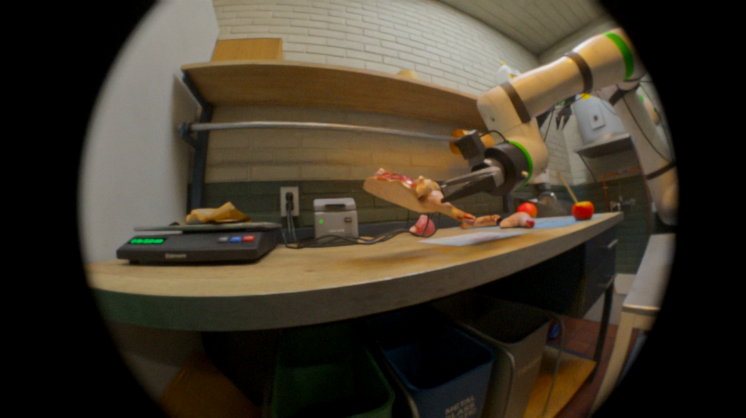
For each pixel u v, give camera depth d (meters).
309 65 0.629
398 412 0.434
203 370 0.476
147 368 0.264
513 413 0.446
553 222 0.646
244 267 0.282
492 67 1.437
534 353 0.470
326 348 0.659
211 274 0.227
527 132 0.379
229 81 0.614
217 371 0.541
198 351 0.541
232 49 0.558
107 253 0.243
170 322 0.129
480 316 0.816
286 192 0.773
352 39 1.018
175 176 0.573
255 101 0.777
